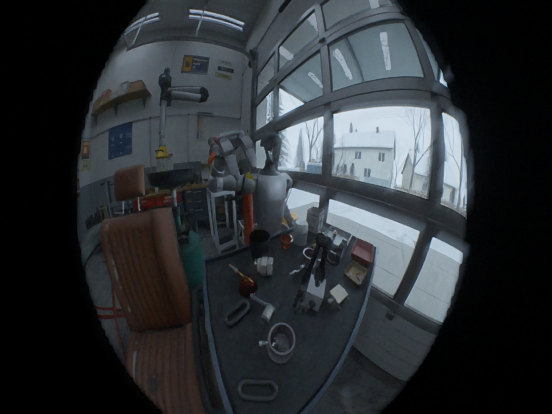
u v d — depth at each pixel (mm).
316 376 107
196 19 937
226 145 241
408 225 296
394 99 272
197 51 1443
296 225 511
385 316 337
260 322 221
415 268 233
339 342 155
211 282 307
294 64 819
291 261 428
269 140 523
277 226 654
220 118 2238
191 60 1442
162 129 1240
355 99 468
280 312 247
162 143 1295
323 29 469
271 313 230
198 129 1994
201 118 1979
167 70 1080
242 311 232
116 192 204
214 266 372
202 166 2152
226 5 920
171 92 1178
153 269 319
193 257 730
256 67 1588
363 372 284
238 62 2093
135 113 983
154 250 330
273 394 83
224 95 2151
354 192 577
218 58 1789
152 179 463
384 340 290
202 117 1986
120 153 905
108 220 164
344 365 403
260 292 302
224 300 262
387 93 296
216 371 102
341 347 143
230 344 164
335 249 206
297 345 171
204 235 2052
